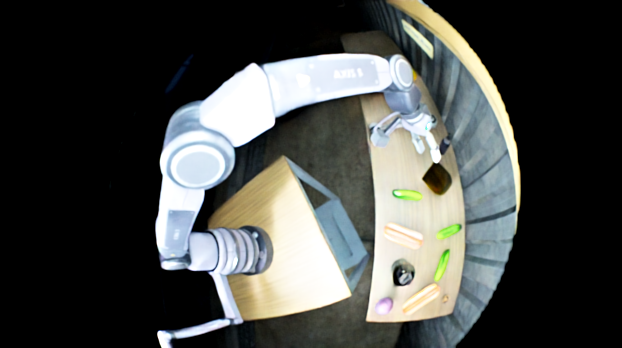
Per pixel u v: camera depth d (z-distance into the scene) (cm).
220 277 43.4
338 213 131.7
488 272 11.8
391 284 37.9
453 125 32.2
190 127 12.0
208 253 39.4
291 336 130.6
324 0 326.0
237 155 220.4
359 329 104.0
